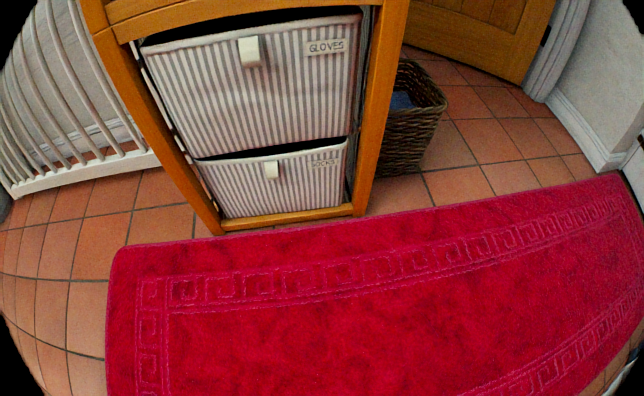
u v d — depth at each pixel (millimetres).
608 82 608
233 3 229
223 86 312
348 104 383
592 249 575
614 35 479
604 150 699
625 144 649
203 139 376
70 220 615
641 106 464
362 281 553
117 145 574
